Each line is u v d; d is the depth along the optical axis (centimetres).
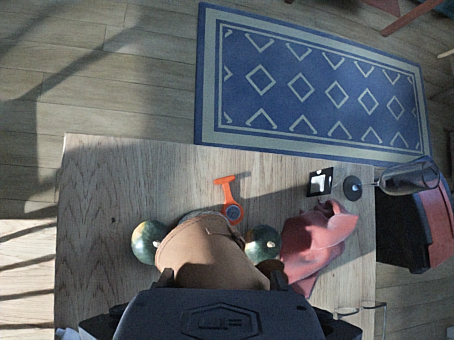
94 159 57.3
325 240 64.7
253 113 154.4
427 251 119.1
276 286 23.0
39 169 118.8
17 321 71.3
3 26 119.7
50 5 128.0
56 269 52.3
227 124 148.9
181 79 144.8
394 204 124.2
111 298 54.8
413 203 118.4
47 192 118.8
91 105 129.3
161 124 138.7
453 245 122.6
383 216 135.4
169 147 62.5
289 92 163.5
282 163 70.7
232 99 151.6
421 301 178.3
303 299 18.2
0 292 70.9
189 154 63.7
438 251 118.4
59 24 128.5
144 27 142.0
